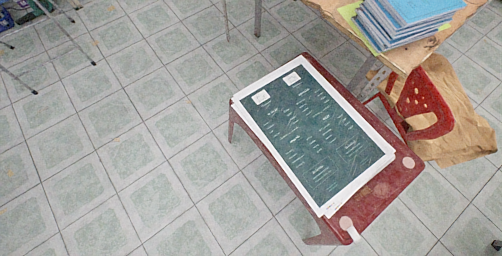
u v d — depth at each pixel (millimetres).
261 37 1643
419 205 1194
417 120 961
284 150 732
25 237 1094
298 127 766
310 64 876
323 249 1101
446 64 1129
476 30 1719
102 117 1359
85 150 1274
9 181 1197
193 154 1279
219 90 1453
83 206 1156
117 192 1187
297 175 700
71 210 1147
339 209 711
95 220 1131
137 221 1133
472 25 1739
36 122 1336
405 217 1168
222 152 1287
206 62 1541
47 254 1067
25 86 1352
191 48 1588
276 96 814
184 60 1544
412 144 987
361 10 649
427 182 1244
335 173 706
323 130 764
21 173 1215
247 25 1688
